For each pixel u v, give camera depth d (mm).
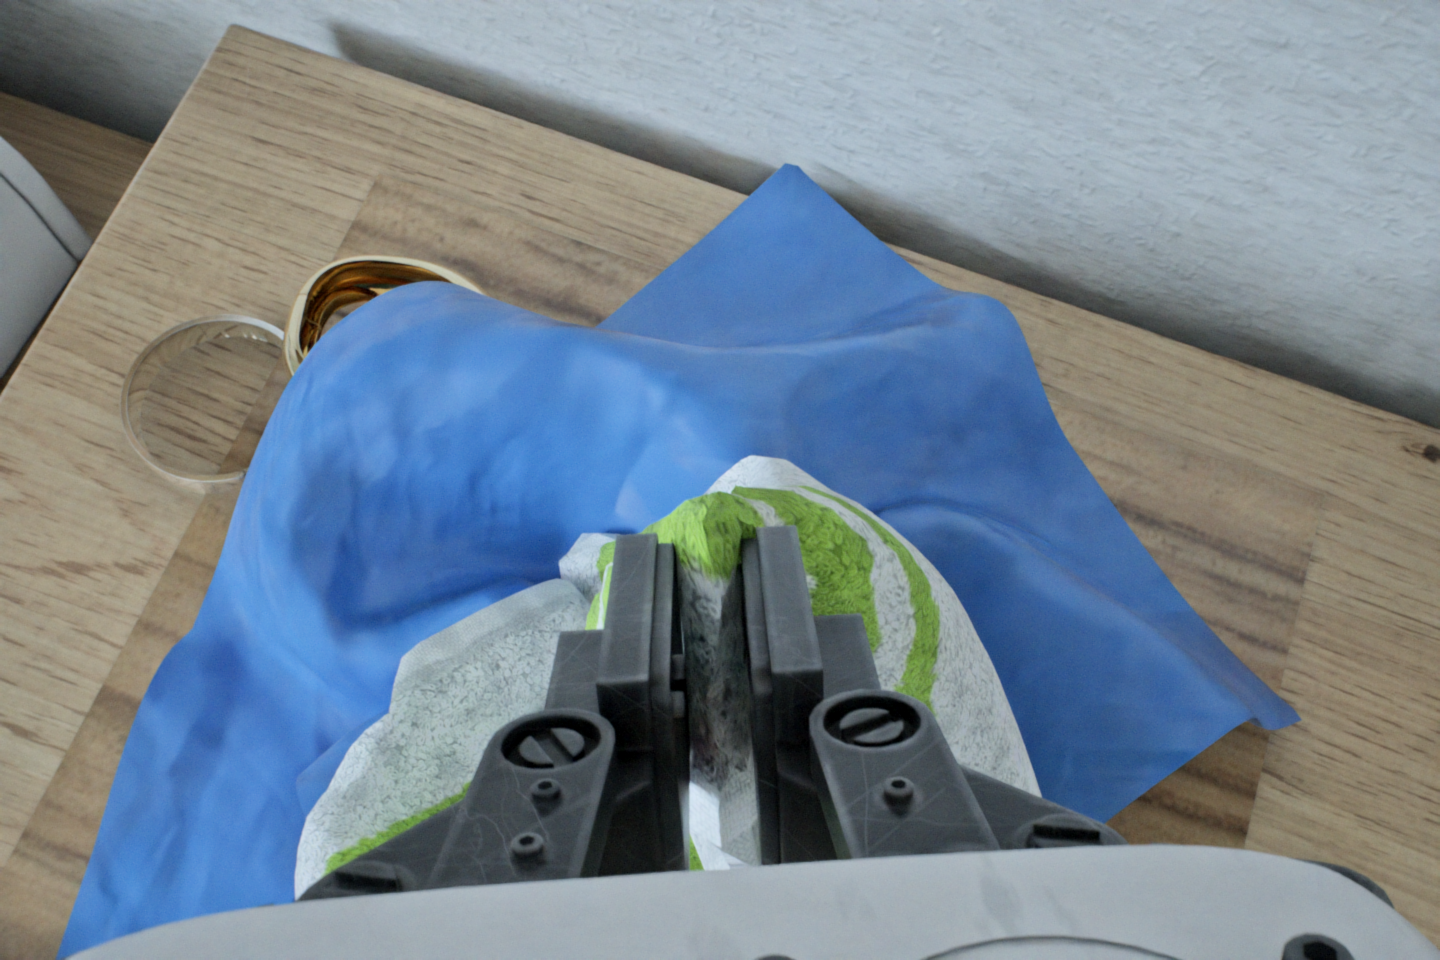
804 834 122
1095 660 341
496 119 448
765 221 439
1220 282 437
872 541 181
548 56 445
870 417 380
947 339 397
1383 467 430
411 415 352
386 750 299
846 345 375
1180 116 375
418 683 309
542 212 438
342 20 465
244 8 479
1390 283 409
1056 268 459
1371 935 80
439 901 86
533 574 382
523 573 380
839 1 378
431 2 440
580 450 361
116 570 390
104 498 396
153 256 423
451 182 439
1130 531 414
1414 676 408
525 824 105
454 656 315
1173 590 408
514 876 99
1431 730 403
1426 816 394
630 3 408
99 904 355
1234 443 429
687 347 356
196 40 509
